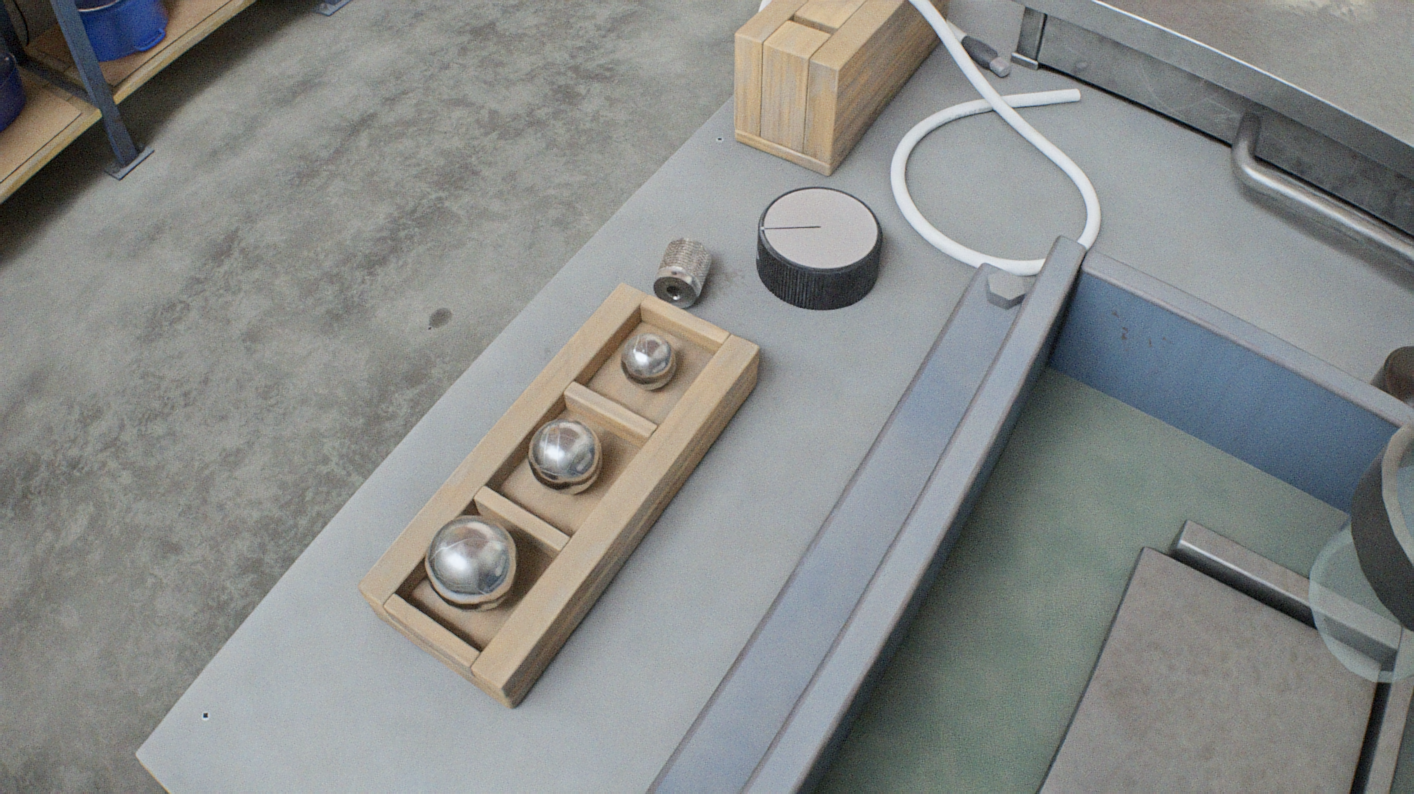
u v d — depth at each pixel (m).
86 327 1.545
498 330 1.522
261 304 1.565
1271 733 0.267
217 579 1.259
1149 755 0.267
